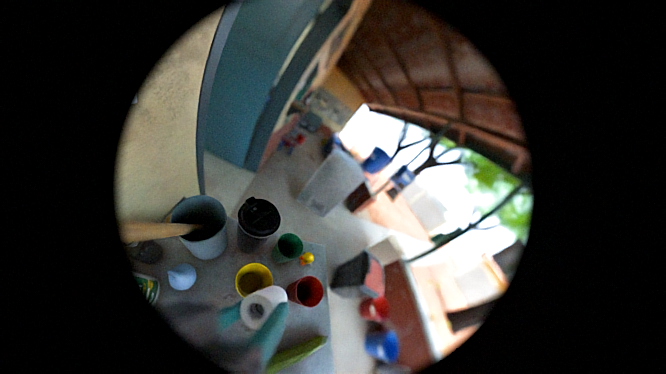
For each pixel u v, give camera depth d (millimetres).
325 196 1511
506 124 541
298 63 764
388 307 894
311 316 242
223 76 713
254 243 216
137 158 89
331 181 1388
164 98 94
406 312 772
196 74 122
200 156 267
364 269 872
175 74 88
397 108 2296
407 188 9005
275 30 537
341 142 4288
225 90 799
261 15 439
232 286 200
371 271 839
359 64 2261
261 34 543
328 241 1467
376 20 858
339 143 4225
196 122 195
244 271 214
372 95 3307
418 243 3681
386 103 2989
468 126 917
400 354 539
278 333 65
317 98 4151
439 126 1655
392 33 901
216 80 721
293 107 1238
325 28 574
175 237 178
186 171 232
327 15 494
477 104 737
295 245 327
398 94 2127
